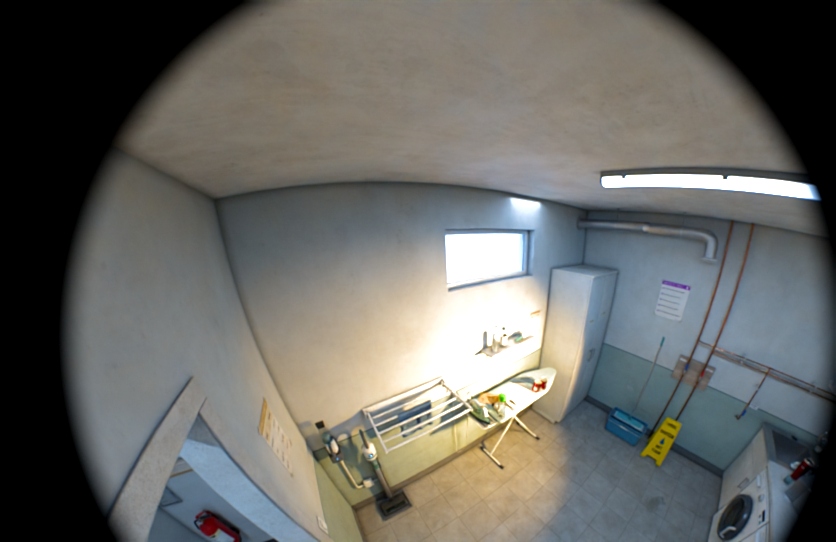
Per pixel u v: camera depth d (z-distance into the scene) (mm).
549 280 2308
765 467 887
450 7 151
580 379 2610
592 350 2524
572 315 2195
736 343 1363
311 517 822
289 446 987
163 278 348
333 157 643
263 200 811
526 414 3013
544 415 2908
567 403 2630
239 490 484
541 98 364
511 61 256
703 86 182
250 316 950
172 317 371
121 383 191
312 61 210
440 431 2120
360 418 1552
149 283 296
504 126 522
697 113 257
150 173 274
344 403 1439
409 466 2051
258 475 553
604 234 2278
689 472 1728
